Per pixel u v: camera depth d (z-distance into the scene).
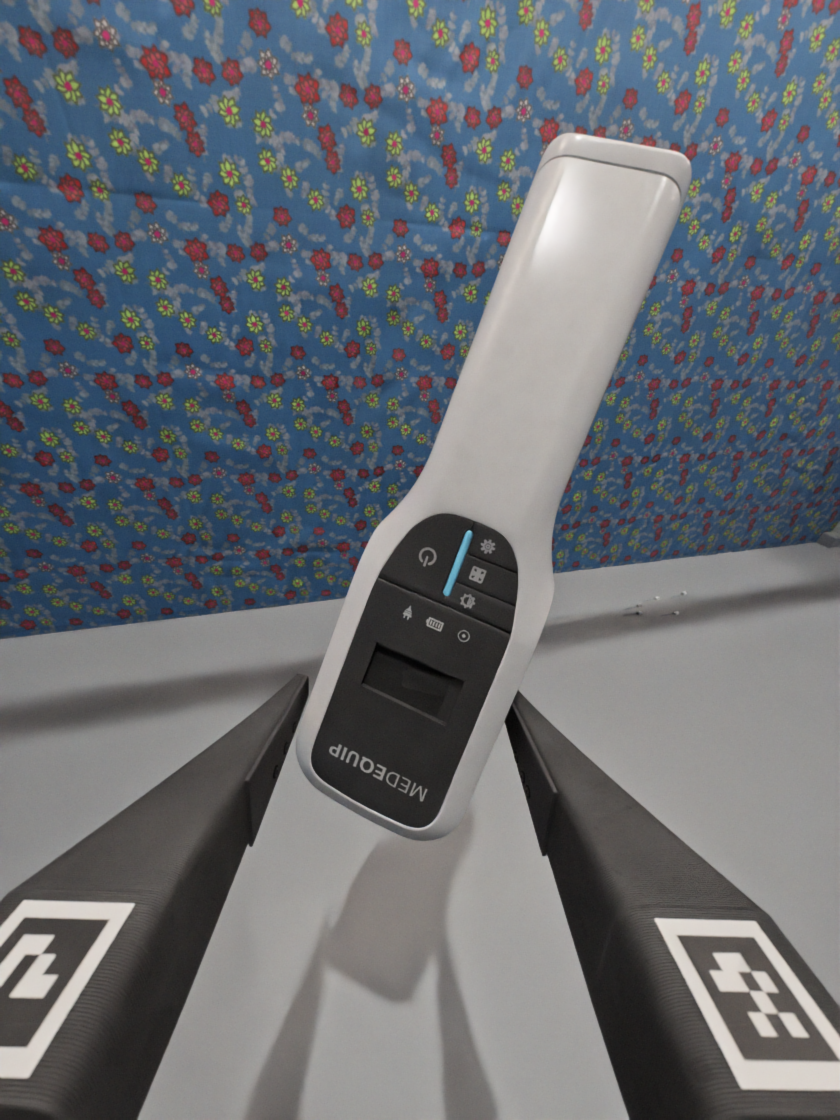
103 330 0.377
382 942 0.291
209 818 0.080
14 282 0.345
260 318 0.402
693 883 0.072
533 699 0.480
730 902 0.069
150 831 0.076
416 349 0.454
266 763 0.104
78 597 0.520
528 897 0.317
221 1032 0.252
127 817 0.079
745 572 0.749
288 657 0.521
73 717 0.434
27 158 0.309
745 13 0.364
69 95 0.297
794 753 0.434
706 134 0.408
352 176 0.360
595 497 0.643
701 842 0.356
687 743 0.439
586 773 0.100
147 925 0.061
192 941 0.071
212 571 0.547
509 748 0.425
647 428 0.592
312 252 0.383
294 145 0.340
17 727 0.421
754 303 0.523
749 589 0.701
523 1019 0.262
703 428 0.618
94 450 0.431
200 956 0.075
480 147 0.370
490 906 0.311
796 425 0.663
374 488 0.538
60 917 0.060
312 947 0.287
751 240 0.478
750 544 0.815
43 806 0.358
